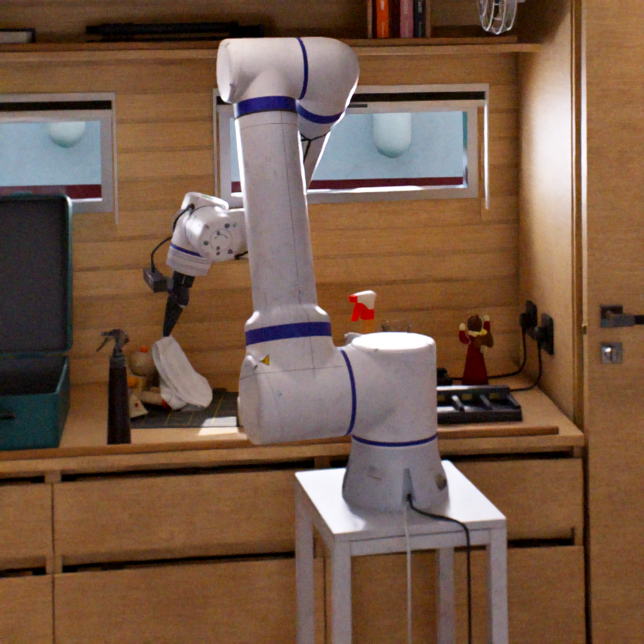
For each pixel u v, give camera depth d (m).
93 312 3.761
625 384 3.266
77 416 3.469
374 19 3.577
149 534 3.191
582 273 3.390
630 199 3.238
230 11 3.780
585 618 3.442
